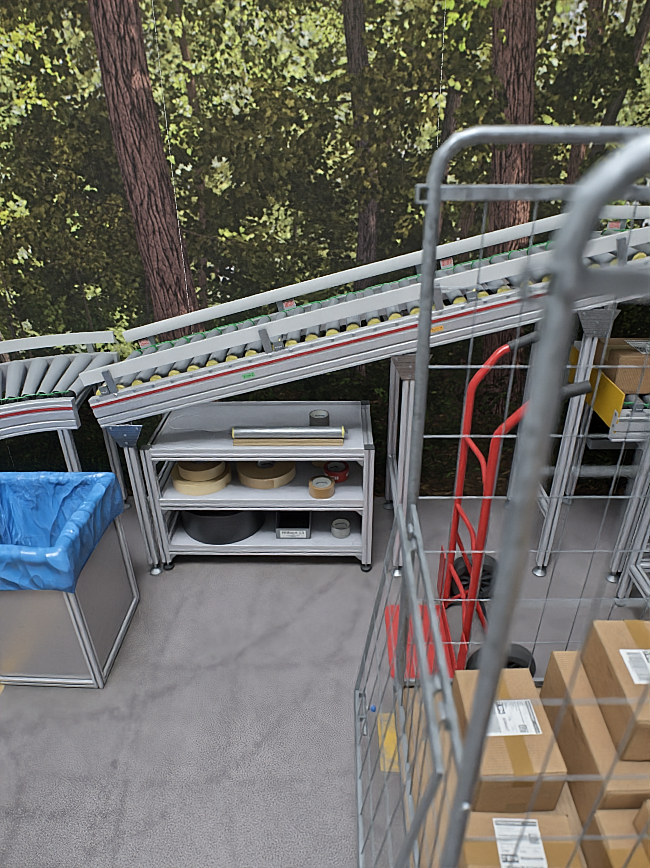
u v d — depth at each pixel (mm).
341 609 2277
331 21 1979
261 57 2040
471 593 1772
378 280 2425
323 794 1631
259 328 1947
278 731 1812
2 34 2016
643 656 1361
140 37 2016
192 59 2048
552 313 439
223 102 2115
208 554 2455
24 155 2218
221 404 2580
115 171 2242
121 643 2139
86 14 1983
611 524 2717
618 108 2079
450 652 2047
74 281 2462
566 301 431
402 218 2300
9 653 1904
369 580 2421
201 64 2055
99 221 2337
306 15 1972
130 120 2151
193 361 2085
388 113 2117
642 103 2067
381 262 2291
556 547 2580
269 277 2433
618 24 1949
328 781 1665
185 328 2553
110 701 1915
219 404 2580
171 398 2064
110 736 1800
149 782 1667
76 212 2322
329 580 2426
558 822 1260
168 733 1809
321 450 2186
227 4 1961
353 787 1647
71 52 2042
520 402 2681
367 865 1461
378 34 1994
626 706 1261
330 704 1897
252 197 2278
